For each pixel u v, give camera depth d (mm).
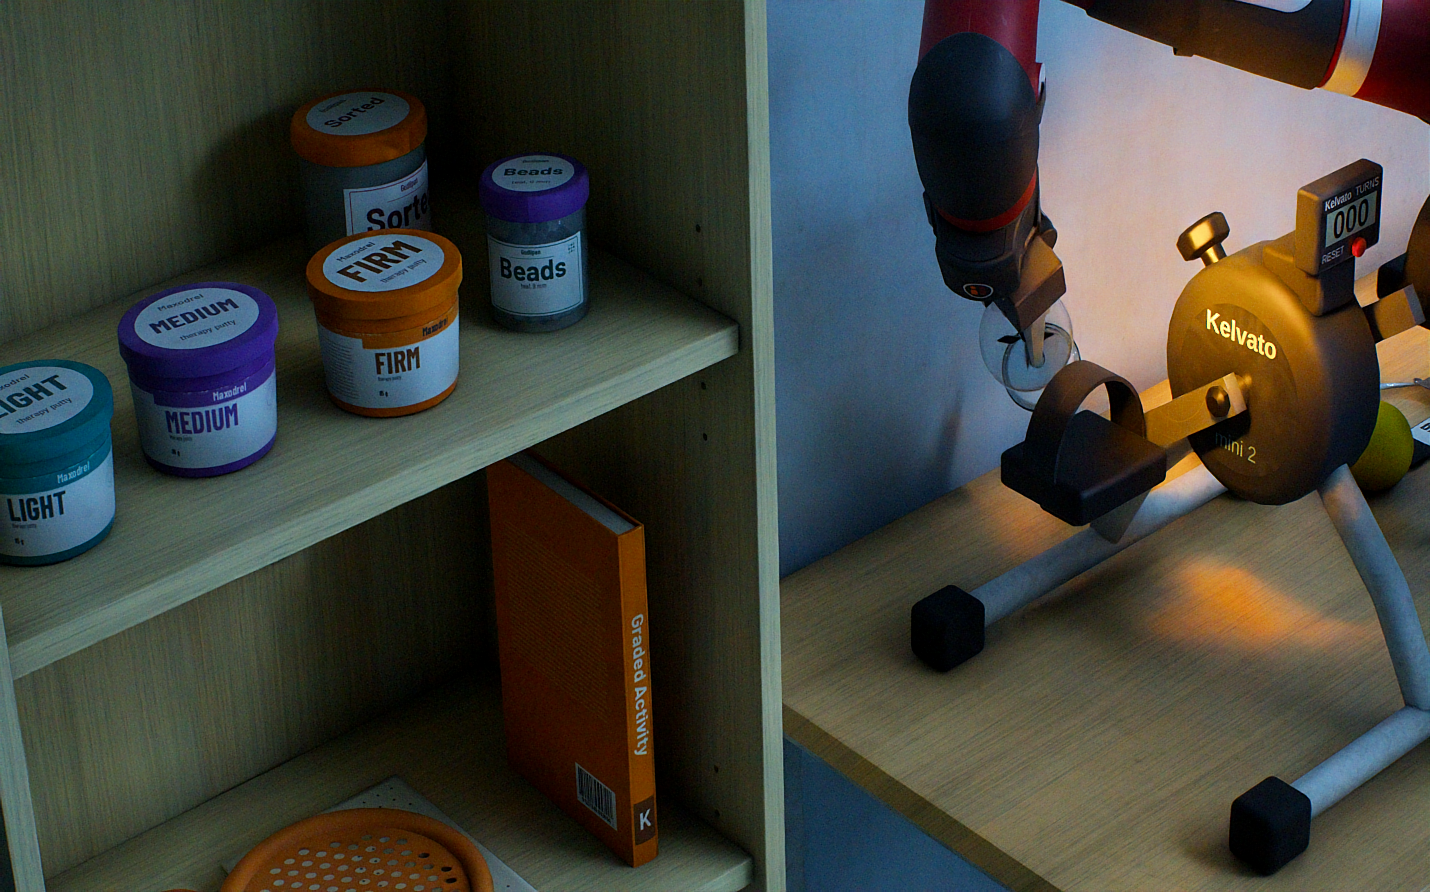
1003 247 2069
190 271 1863
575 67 1835
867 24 2253
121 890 1914
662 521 1903
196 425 1606
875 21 2258
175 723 1963
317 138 1776
